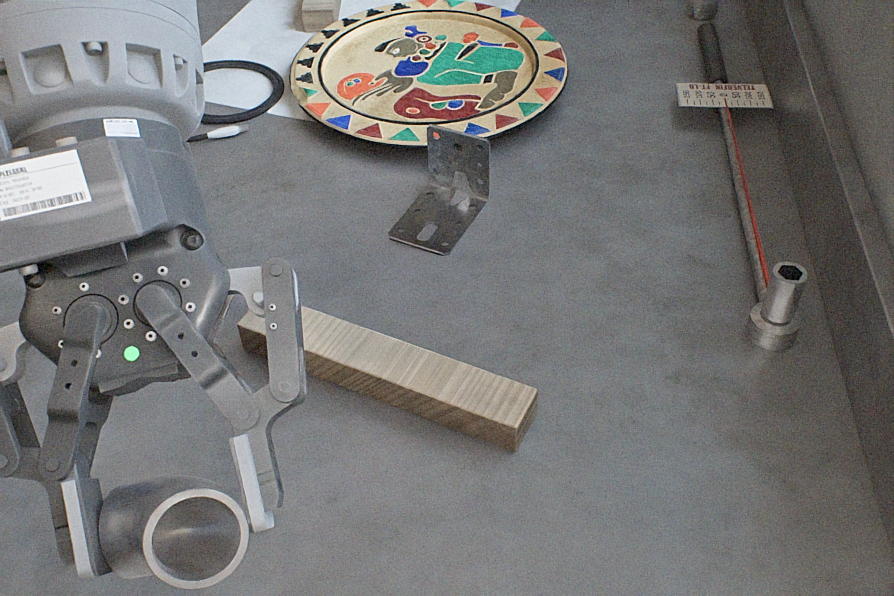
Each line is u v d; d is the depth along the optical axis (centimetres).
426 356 67.3
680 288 76.0
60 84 34.3
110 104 35.7
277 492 35.2
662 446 64.5
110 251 33.2
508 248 80.3
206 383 35.1
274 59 105.3
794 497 61.2
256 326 70.0
